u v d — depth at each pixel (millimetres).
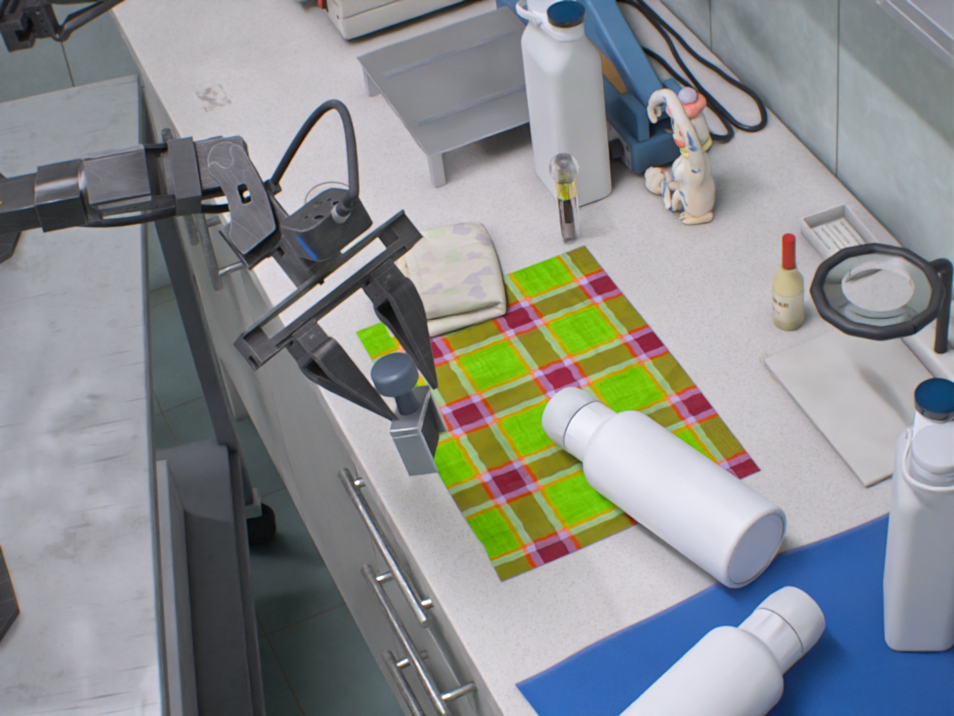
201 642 2308
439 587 1482
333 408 1639
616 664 1406
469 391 1634
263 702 2268
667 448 1462
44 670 1532
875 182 1723
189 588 2373
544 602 1460
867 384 1582
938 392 1276
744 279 1701
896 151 1660
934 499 1260
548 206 1804
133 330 1826
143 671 1522
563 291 1713
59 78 2799
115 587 1591
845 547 1461
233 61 2043
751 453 1548
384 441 1603
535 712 1386
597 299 1701
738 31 1885
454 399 1629
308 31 2069
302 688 2514
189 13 2126
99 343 1818
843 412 1562
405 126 1920
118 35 2797
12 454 1721
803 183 1790
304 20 2086
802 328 1648
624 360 1641
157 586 1600
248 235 1283
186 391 2954
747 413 1581
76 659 1538
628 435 1477
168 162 1285
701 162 1702
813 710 1356
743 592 1441
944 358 1569
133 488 1673
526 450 1577
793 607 1346
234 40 2073
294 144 1307
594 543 1498
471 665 1442
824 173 1798
